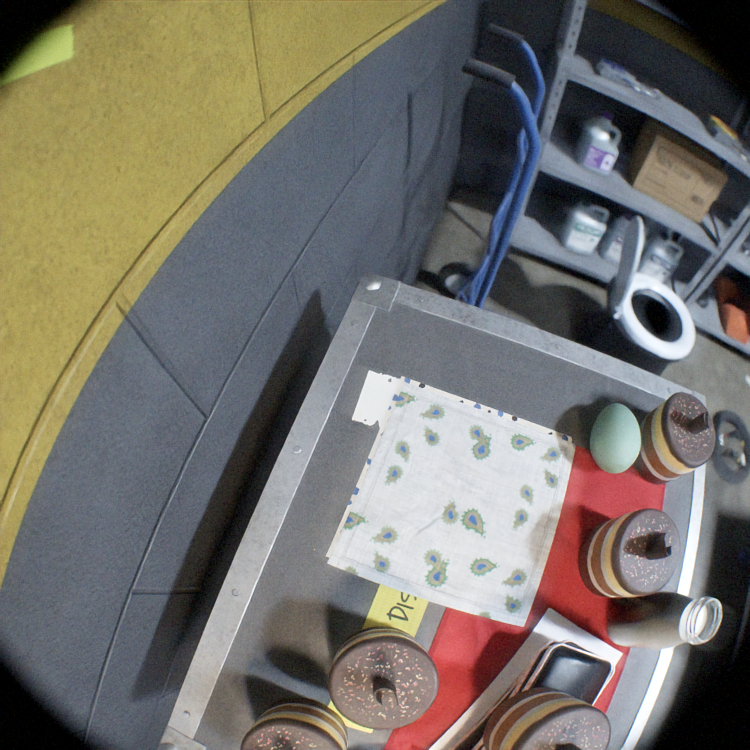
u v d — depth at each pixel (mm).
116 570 294
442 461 409
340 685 249
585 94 1356
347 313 488
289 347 582
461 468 405
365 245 793
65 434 214
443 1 654
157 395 311
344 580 357
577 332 1658
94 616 263
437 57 797
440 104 1030
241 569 357
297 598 348
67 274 183
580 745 175
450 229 1929
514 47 1306
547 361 464
